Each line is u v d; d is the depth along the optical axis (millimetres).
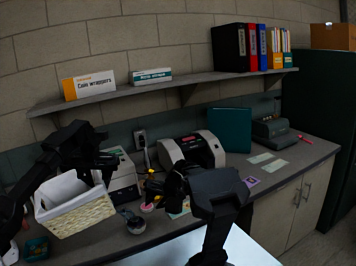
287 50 1331
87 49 1055
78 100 885
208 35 1322
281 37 1284
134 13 1093
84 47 1045
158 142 1246
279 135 1427
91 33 1036
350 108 1215
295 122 1706
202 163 1204
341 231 1584
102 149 1264
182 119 1433
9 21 823
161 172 1261
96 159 568
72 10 951
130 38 1132
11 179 1064
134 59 1181
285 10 1526
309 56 1402
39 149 1098
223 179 366
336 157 1403
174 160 1099
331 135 1409
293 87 1629
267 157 1281
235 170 379
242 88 1568
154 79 1074
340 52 1163
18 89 957
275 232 1264
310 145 1352
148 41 1180
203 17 1267
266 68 1263
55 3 900
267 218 1153
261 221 1134
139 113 1296
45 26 920
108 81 967
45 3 877
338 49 1215
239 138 1343
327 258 1376
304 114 1600
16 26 850
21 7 827
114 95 947
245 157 1316
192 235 799
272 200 1113
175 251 733
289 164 1170
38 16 885
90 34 1035
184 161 637
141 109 1294
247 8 1376
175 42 1249
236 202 335
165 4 1145
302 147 1341
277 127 1392
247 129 1301
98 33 1051
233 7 1329
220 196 336
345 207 1574
